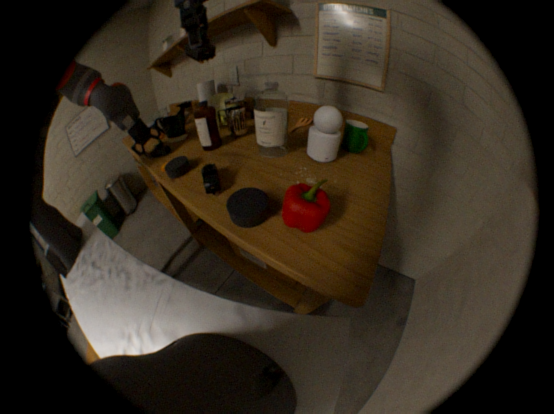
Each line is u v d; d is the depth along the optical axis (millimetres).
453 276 501
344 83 508
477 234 405
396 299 860
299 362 161
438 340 307
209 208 321
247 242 268
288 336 194
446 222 562
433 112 363
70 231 186
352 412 259
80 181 725
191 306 216
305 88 610
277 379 128
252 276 875
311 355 169
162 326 174
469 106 217
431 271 770
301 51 485
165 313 195
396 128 495
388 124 519
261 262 793
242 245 284
